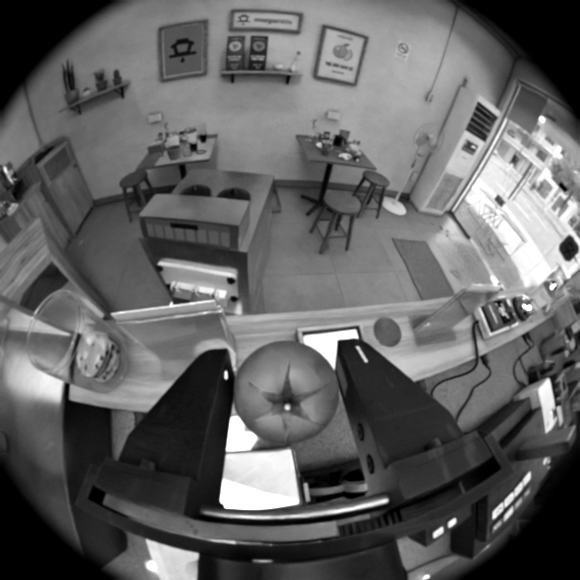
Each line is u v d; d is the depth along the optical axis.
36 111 0.700
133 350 0.290
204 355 0.107
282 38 1.027
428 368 0.328
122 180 1.583
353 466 0.328
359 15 0.794
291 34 0.997
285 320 0.352
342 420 0.427
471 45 0.728
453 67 1.053
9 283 0.489
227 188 1.075
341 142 1.714
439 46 0.892
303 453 0.381
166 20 0.653
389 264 1.946
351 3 0.692
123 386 0.257
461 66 1.008
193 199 0.834
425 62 1.101
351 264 1.881
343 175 2.353
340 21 0.872
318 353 0.114
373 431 0.063
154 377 0.275
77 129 1.164
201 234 0.806
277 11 0.782
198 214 0.785
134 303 1.445
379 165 2.245
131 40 0.691
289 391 0.098
